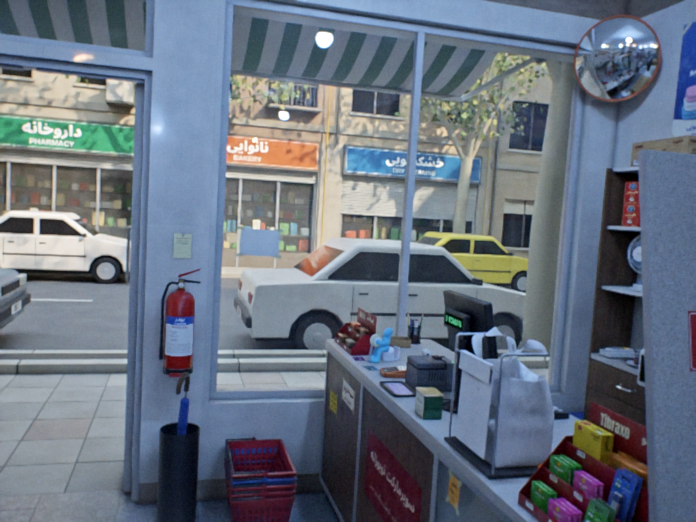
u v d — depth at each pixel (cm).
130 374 338.1
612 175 354.4
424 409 216.9
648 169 124.1
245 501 296.3
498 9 360.6
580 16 375.1
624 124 381.9
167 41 314.6
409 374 258.8
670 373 121.5
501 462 174.9
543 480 157.1
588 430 152.0
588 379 363.2
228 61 330.1
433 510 201.1
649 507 119.6
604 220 355.8
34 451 393.7
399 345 334.4
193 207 325.5
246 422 343.7
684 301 123.8
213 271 331.3
